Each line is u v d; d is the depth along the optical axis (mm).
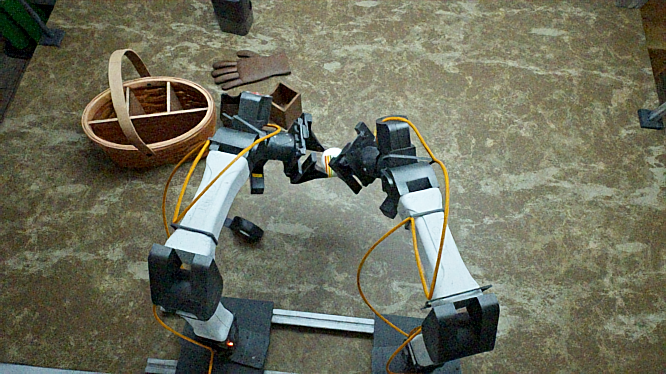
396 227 689
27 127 1254
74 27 1391
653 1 1966
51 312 1065
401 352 922
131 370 1019
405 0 1463
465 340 638
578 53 1393
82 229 1144
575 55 1389
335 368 1029
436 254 644
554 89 1339
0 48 2358
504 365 1039
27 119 1263
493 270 1124
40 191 1181
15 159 1215
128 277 1100
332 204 1184
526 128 1285
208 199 676
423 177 708
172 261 639
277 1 1450
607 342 1064
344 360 1036
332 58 1367
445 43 1398
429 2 1461
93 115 1133
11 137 1241
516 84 1344
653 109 1318
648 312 1093
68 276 1098
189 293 657
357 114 1292
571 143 1269
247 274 1108
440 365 925
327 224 1162
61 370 1020
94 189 1187
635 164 1248
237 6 1274
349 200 1189
